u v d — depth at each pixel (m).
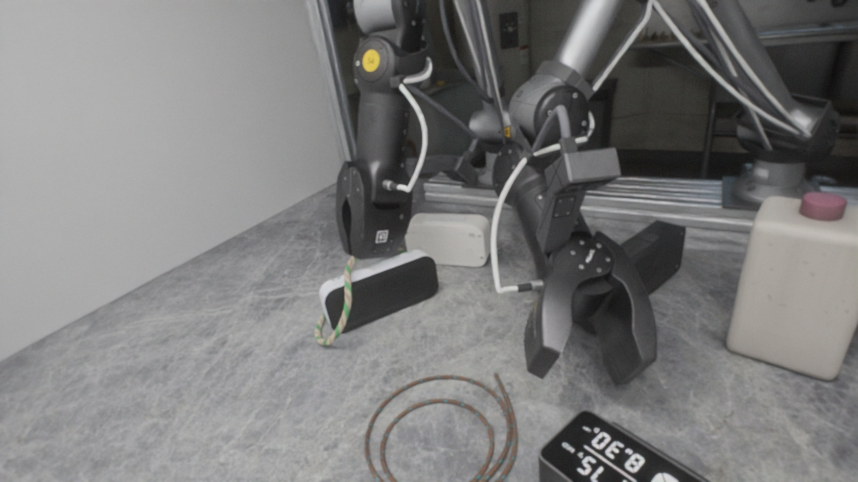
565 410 0.432
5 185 0.619
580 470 0.336
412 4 0.509
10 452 0.477
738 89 0.558
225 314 0.674
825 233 0.367
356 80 0.537
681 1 2.746
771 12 2.544
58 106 0.659
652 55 3.004
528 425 0.422
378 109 0.531
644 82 3.105
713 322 0.513
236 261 0.837
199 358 0.584
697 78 2.928
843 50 2.083
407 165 0.578
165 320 0.681
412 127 2.289
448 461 0.399
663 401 0.425
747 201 0.674
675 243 0.574
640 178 0.829
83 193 0.703
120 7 0.710
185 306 0.712
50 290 0.682
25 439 0.492
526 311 0.581
